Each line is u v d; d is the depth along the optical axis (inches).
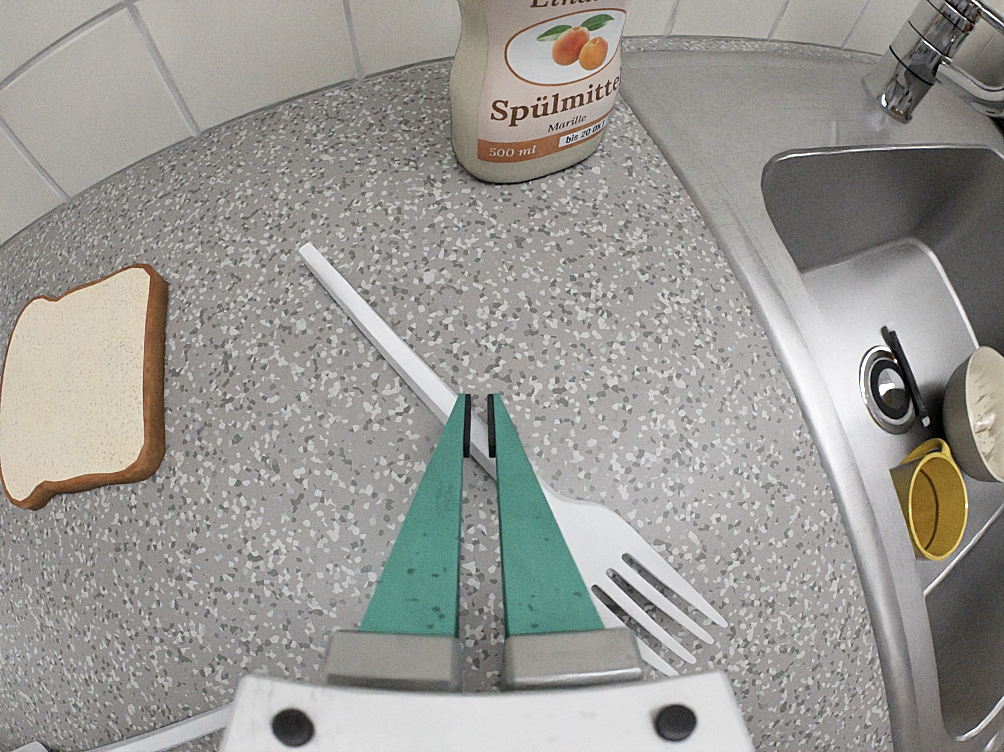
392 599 3.45
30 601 5.46
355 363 7.36
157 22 5.91
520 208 8.44
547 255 8.14
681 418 7.33
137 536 6.20
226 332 7.42
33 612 5.40
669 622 6.30
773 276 8.20
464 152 8.04
